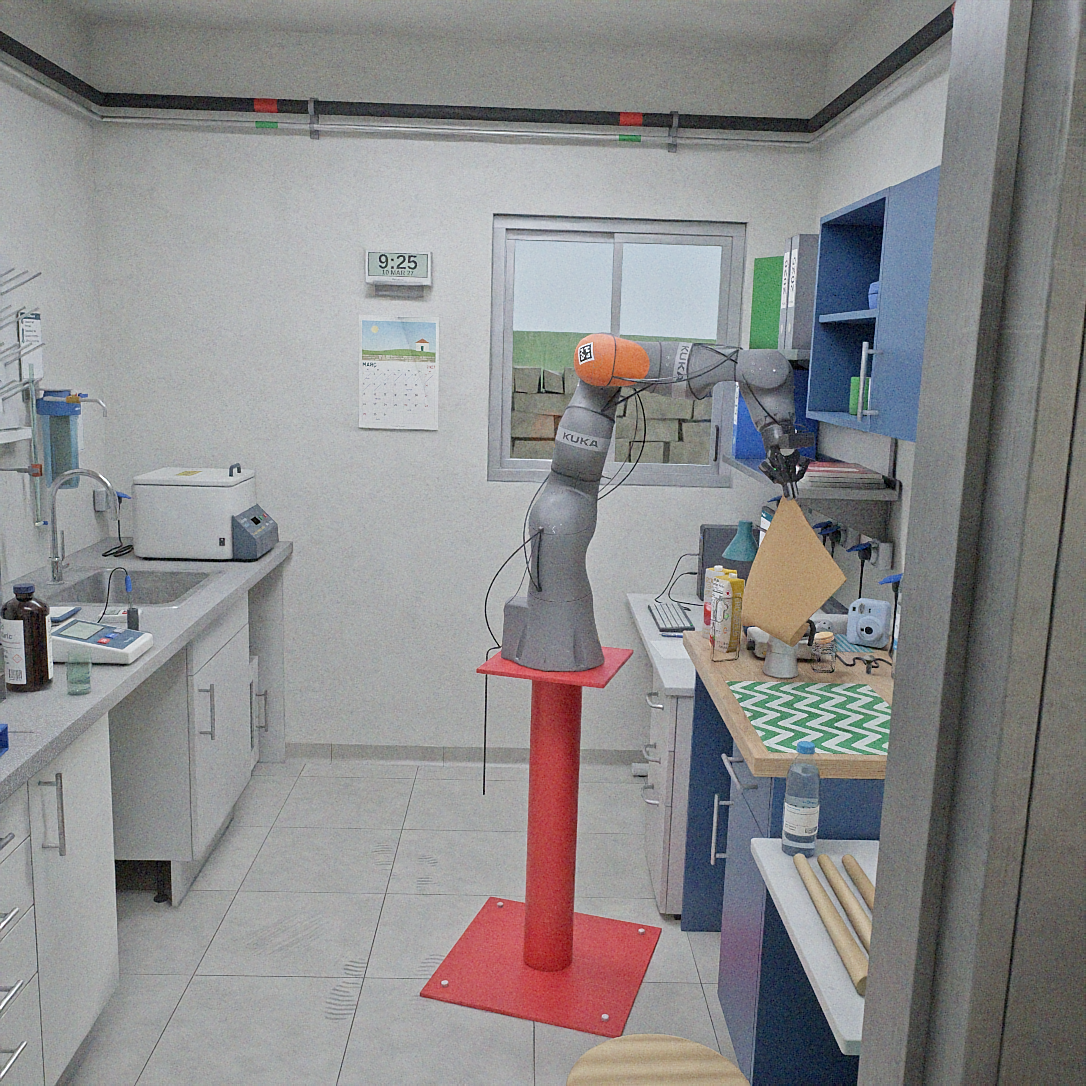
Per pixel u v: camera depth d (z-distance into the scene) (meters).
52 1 3.533
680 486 4.203
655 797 3.329
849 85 3.617
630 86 3.896
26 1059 2.057
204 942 3.000
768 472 2.501
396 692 4.278
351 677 4.263
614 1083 1.810
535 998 2.768
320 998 2.760
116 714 3.070
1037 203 0.521
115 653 2.497
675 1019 2.720
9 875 1.967
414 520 4.158
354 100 3.884
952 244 0.624
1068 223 0.502
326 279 3.992
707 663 2.680
